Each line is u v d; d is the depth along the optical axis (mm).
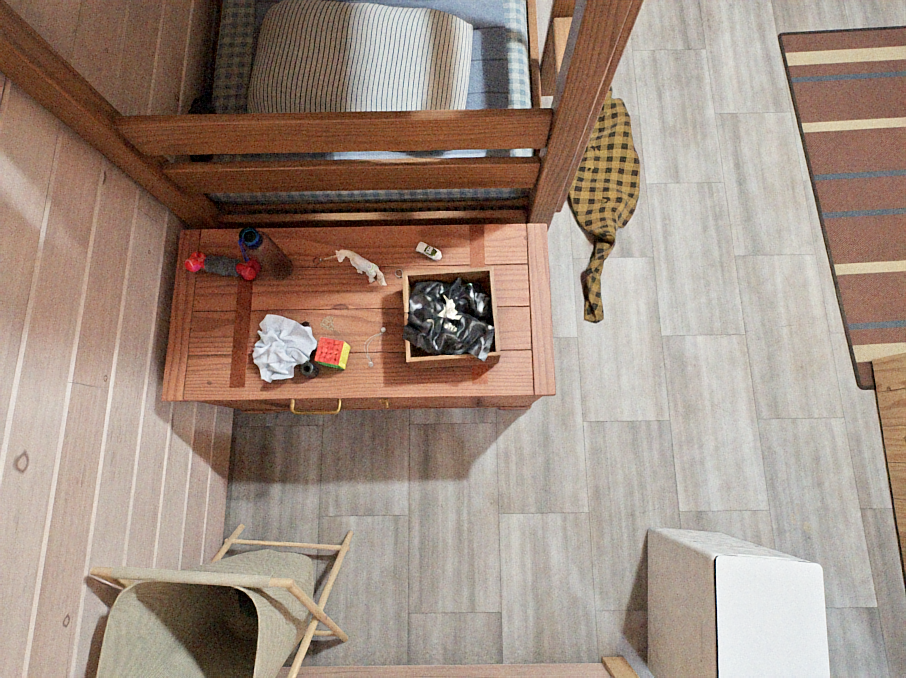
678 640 1342
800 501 1649
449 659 1558
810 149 1920
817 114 1952
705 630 1202
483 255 1310
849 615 1575
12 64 830
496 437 1702
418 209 1637
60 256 995
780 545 1621
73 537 1016
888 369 1663
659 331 1776
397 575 1611
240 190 1274
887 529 1628
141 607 1086
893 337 1760
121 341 1167
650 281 1816
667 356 1757
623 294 1806
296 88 1293
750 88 1984
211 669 1245
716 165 1913
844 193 1879
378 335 1265
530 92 1463
